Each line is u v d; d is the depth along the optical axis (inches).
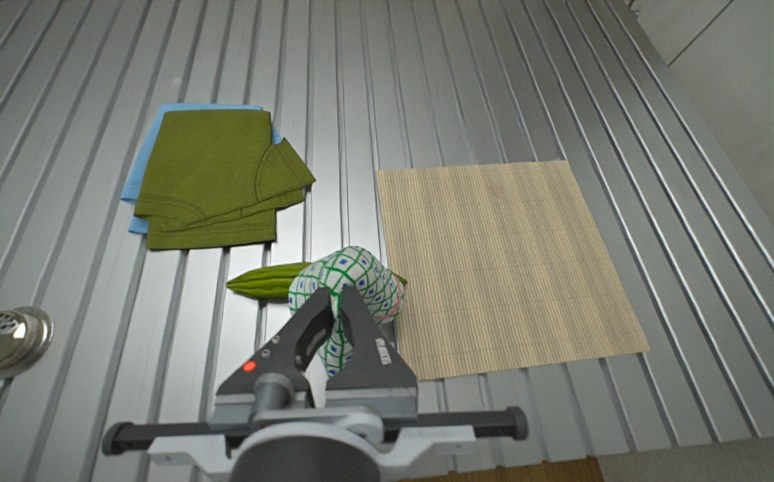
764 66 22.35
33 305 12.64
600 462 36.42
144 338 12.35
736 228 16.61
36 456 10.78
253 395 5.39
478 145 17.73
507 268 14.59
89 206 14.50
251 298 13.29
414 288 13.87
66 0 20.35
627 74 21.59
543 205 16.21
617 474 34.07
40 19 19.44
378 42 20.84
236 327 12.77
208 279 13.50
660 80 21.30
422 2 23.08
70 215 14.49
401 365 5.76
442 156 17.30
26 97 16.86
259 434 4.30
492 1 23.78
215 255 13.96
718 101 25.21
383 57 20.25
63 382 11.89
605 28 23.37
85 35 19.14
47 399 11.30
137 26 19.86
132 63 18.45
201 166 15.04
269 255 14.64
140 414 11.30
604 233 15.90
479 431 5.12
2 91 16.91
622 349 13.41
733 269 15.56
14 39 18.57
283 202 15.03
